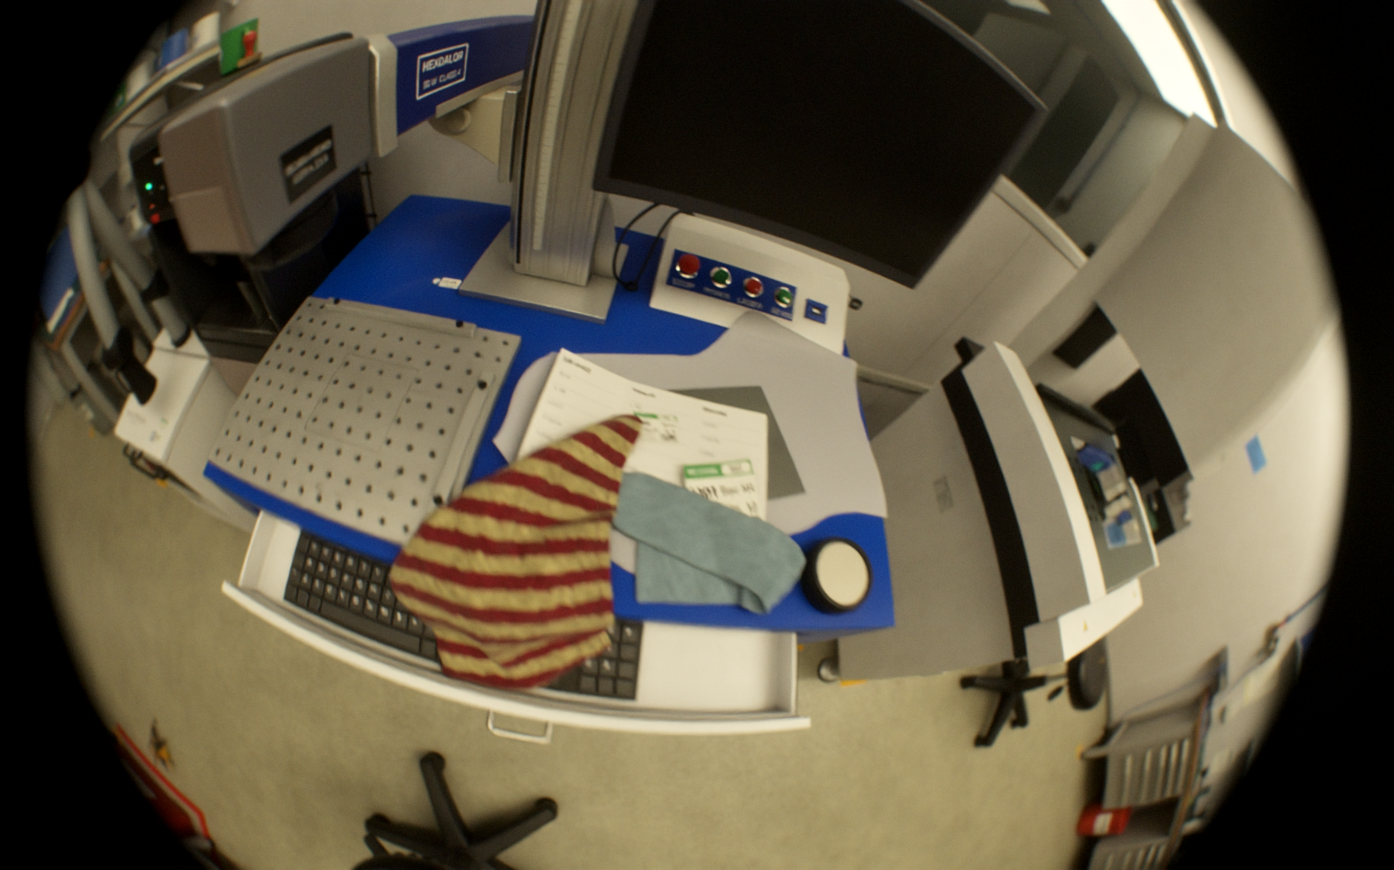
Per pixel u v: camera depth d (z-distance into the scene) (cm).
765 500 43.8
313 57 8.9
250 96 6.4
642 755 81.1
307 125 11.9
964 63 21.1
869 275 87.1
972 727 102.3
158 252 18.6
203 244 10.5
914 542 86.2
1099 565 37.3
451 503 30.3
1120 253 46.9
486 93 31.8
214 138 6.0
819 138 30.7
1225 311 22.0
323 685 61.5
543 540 32.4
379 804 48.7
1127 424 48.9
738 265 60.4
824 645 111.4
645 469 42.7
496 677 32.2
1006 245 74.3
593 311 52.0
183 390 39.6
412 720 67.5
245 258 14.6
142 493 48.6
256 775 31.6
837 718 98.2
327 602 30.3
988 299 89.5
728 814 75.0
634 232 67.5
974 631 61.8
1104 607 44.1
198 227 9.4
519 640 30.1
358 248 47.9
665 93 27.7
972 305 91.9
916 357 110.8
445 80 23.8
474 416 37.7
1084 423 61.9
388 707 66.8
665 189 36.0
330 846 30.8
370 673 69.8
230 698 41.5
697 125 30.3
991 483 67.9
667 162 33.5
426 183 63.1
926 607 76.7
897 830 75.2
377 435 34.1
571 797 69.3
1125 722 90.9
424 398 38.1
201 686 36.0
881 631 88.2
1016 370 56.9
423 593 28.3
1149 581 122.2
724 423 48.7
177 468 36.8
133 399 29.5
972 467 73.8
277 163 11.2
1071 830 62.2
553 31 25.7
